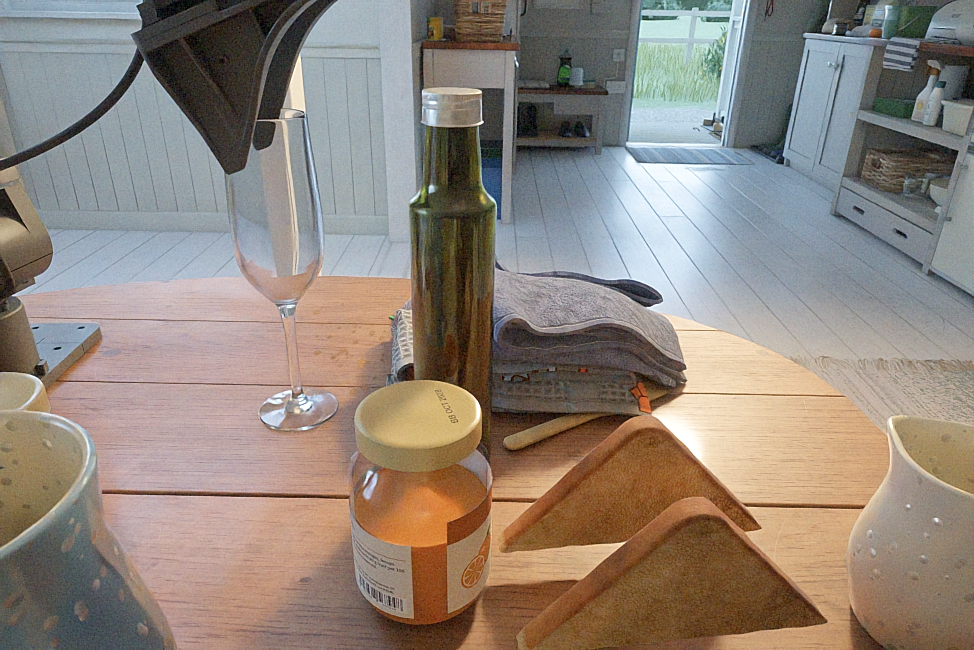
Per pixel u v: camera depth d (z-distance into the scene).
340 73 2.943
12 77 2.964
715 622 0.310
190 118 0.378
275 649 0.320
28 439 0.232
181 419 0.494
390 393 0.328
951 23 3.119
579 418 0.493
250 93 0.377
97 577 0.209
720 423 0.501
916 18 3.128
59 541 0.188
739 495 0.427
